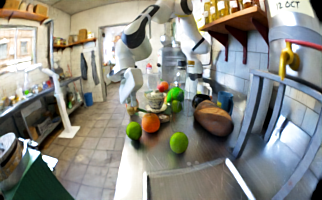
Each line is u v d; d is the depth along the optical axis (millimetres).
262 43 338
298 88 76
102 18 2465
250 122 213
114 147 1524
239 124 417
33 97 967
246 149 277
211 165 246
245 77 505
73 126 1909
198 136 377
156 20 488
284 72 81
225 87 693
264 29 263
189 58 820
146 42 424
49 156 1071
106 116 2407
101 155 1346
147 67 2939
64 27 2077
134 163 276
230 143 320
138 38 373
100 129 1928
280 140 254
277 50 121
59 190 414
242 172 206
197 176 225
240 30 428
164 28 2777
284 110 256
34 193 198
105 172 1098
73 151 1312
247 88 497
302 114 158
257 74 177
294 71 85
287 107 240
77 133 1737
